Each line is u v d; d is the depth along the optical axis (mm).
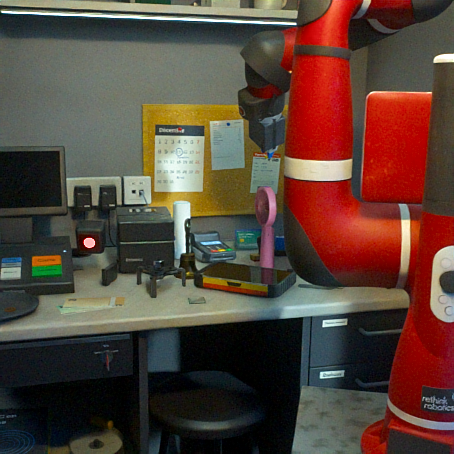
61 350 1341
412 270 980
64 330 1325
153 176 1945
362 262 988
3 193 1644
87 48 1828
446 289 912
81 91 1850
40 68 1807
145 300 1475
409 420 964
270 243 1712
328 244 989
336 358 1535
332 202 987
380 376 1579
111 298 1483
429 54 1719
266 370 1777
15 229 1661
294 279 1572
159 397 1636
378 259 983
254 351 1879
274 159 2033
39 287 1493
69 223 1925
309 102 957
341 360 1540
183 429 1520
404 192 956
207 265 1629
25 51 1787
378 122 939
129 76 1875
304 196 990
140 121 1912
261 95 1381
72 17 1768
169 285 1586
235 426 1524
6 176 1649
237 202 2034
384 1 945
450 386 933
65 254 1621
